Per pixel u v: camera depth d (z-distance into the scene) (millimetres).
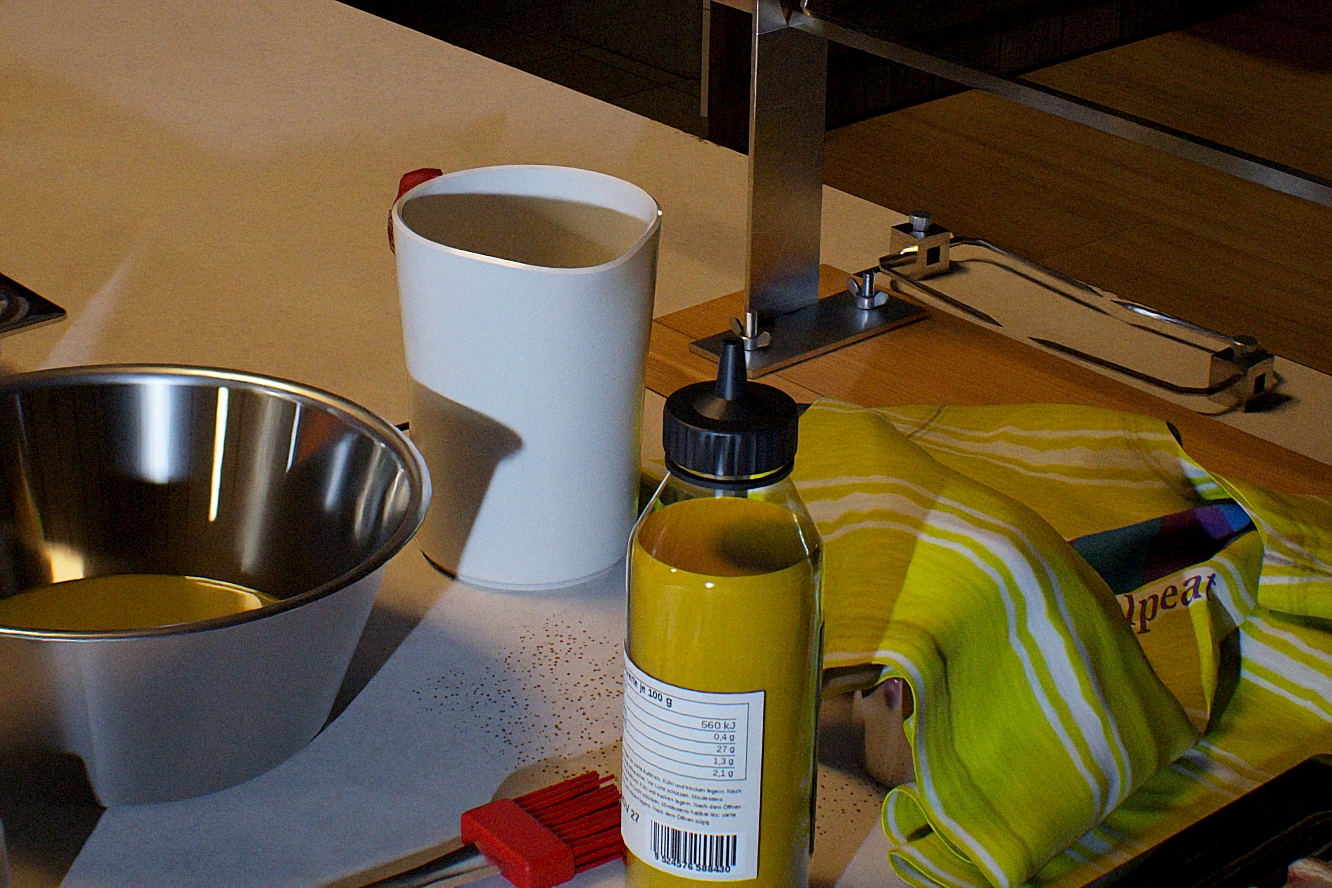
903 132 4180
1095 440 1343
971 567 1107
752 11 1460
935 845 1092
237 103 1893
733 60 4014
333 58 1982
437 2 4721
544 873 1071
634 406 1293
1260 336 3519
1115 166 4064
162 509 1265
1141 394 1446
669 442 999
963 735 1103
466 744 1173
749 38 3998
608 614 1276
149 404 1266
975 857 1073
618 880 1084
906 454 1164
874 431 1181
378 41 2017
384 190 1752
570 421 1267
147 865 1084
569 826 1096
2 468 1246
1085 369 1474
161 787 1110
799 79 1488
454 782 1146
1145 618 1229
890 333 1513
